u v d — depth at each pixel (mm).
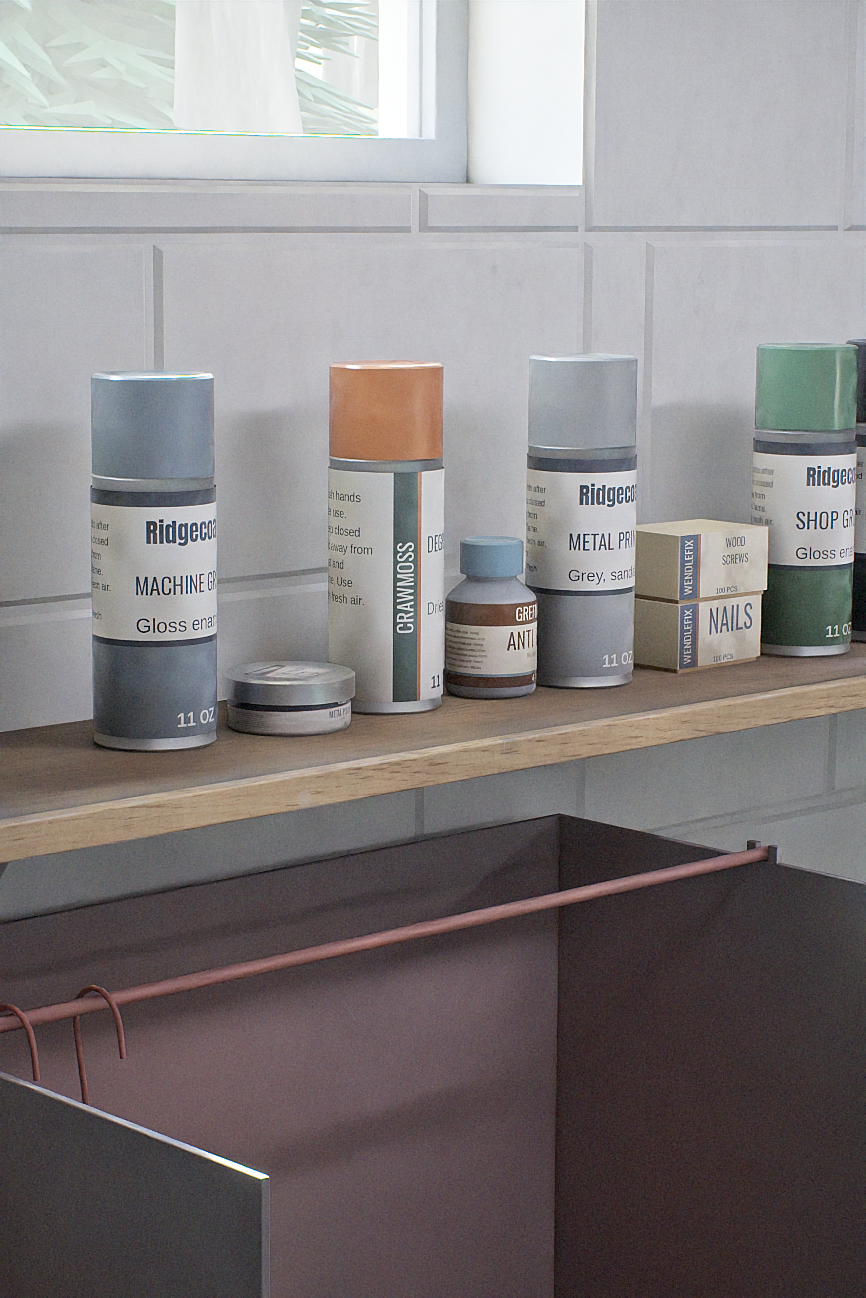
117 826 1393
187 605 1516
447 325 1779
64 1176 1264
